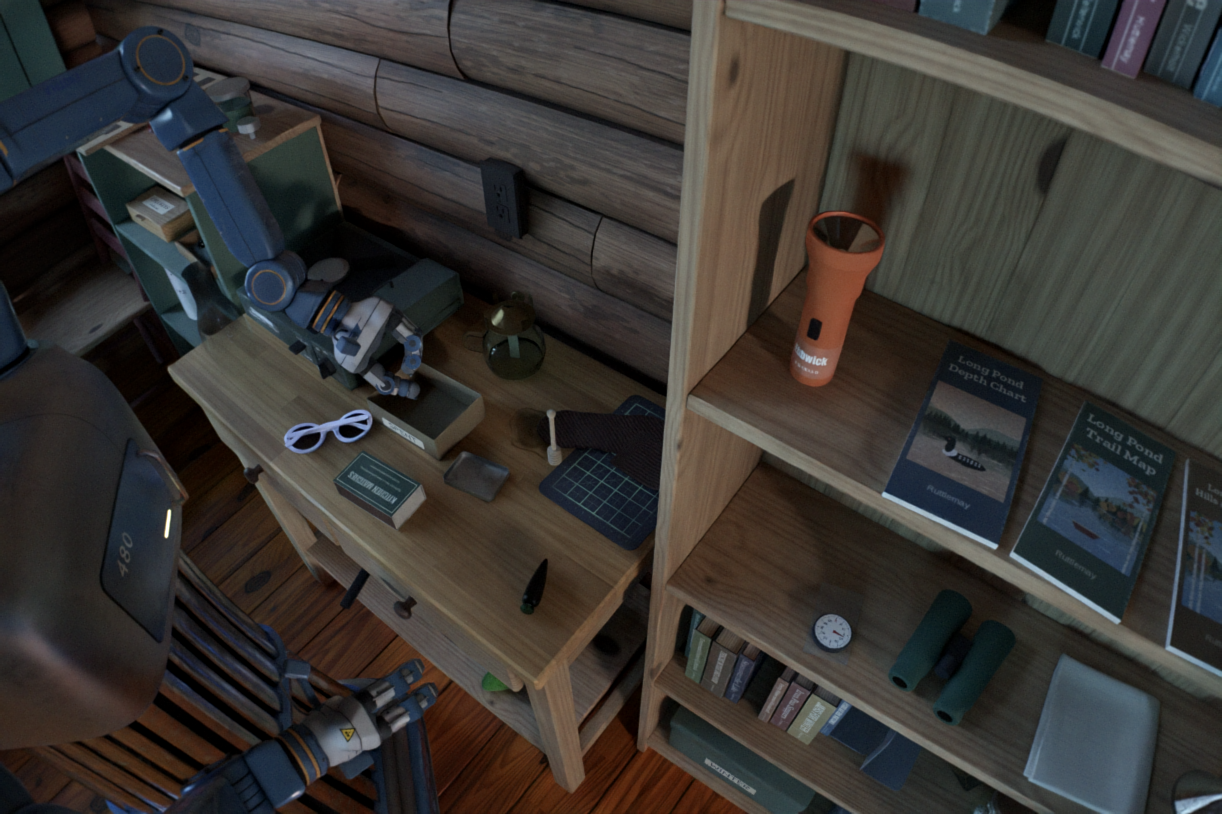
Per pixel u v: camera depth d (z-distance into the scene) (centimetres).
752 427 63.7
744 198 56.7
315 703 67.9
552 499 102.8
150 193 166.5
